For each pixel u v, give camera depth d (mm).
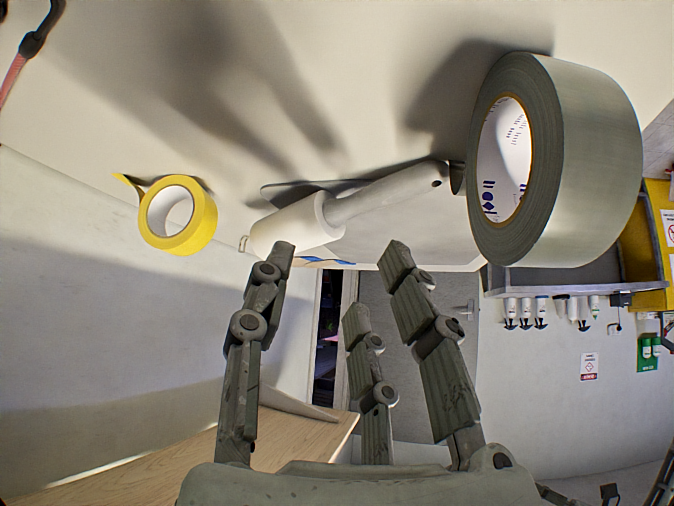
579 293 1463
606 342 1560
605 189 64
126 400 333
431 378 93
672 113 787
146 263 406
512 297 1819
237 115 171
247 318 97
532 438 1545
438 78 127
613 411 1367
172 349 448
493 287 1993
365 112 163
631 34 66
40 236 233
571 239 76
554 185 70
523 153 133
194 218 252
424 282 130
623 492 903
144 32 98
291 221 261
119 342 341
